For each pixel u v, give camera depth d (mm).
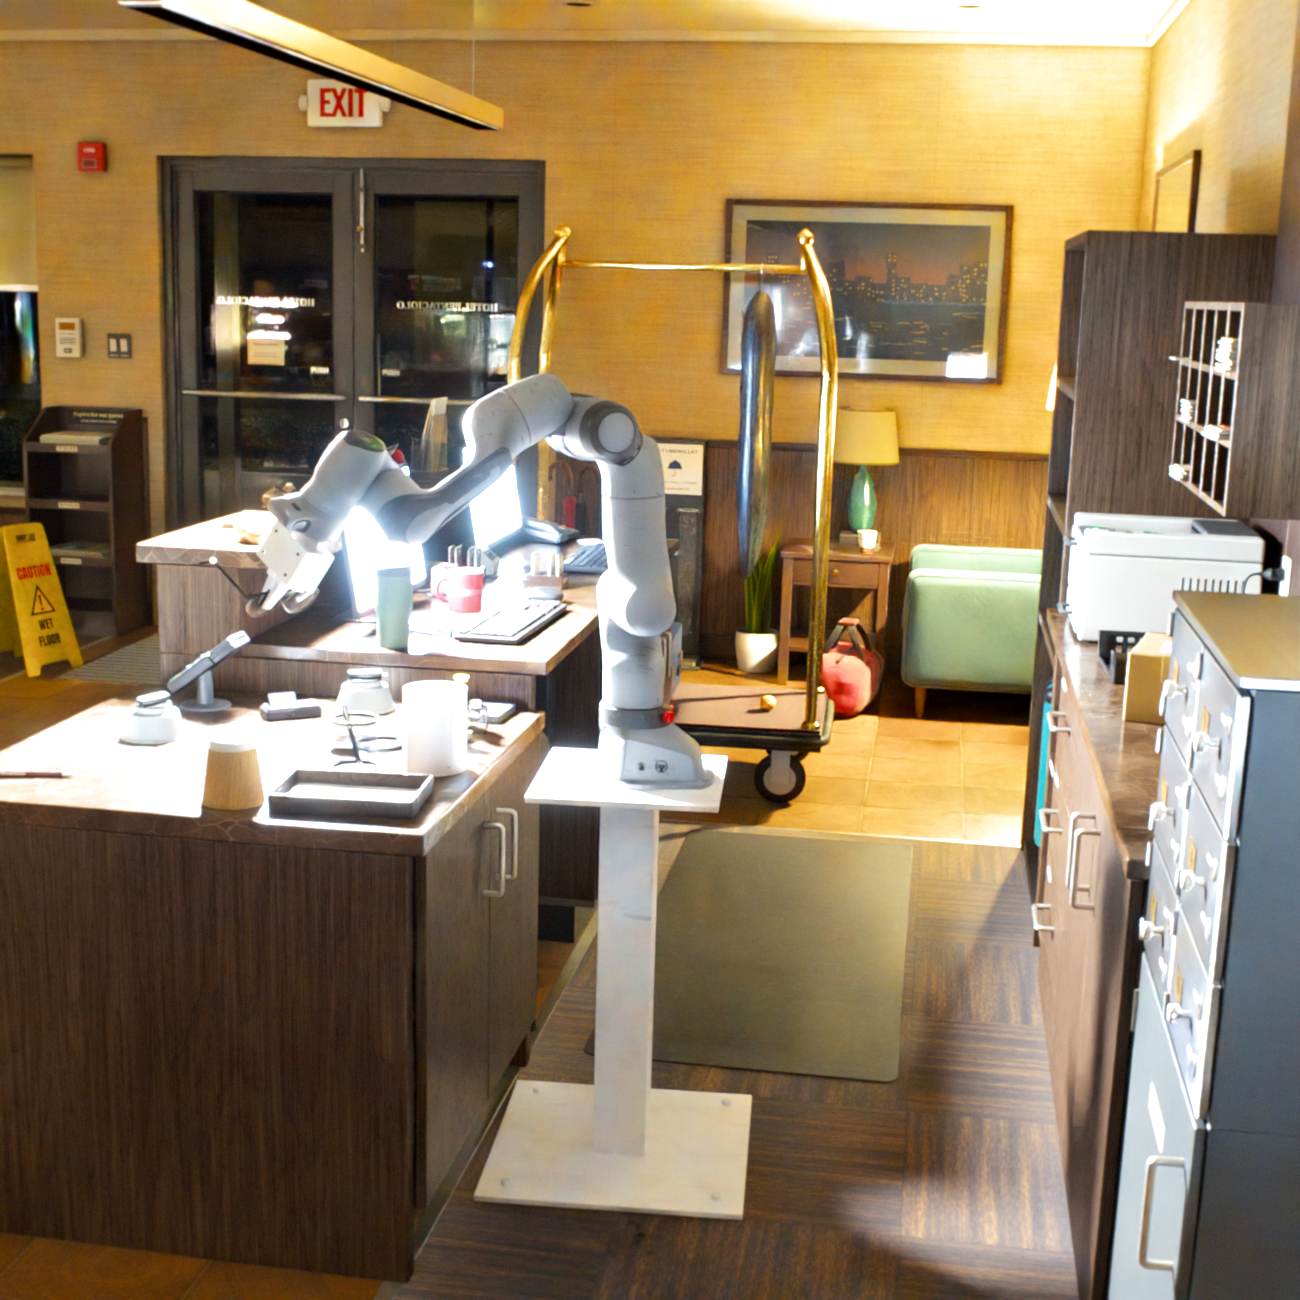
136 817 2816
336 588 4235
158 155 7942
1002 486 7609
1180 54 6237
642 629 3077
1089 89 7239
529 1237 3073
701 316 7675
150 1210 2965
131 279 8050
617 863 3237
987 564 7432
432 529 2870
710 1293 2916
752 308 5514
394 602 3615
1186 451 3525
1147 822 2574
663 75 7498
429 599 4221
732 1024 3988
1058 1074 3324
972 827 5545
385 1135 2865
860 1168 3353
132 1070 2916
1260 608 2172
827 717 5922
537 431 2983
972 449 7605
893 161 7419
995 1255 3056
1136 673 3166
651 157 7574
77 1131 2957
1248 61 4750
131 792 2919
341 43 3561
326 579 4161
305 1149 2894
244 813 2824
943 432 7610
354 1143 2877
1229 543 3821
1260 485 2954
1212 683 1958
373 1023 2827
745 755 6331
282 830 2780
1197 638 2089
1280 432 2931
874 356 7580
